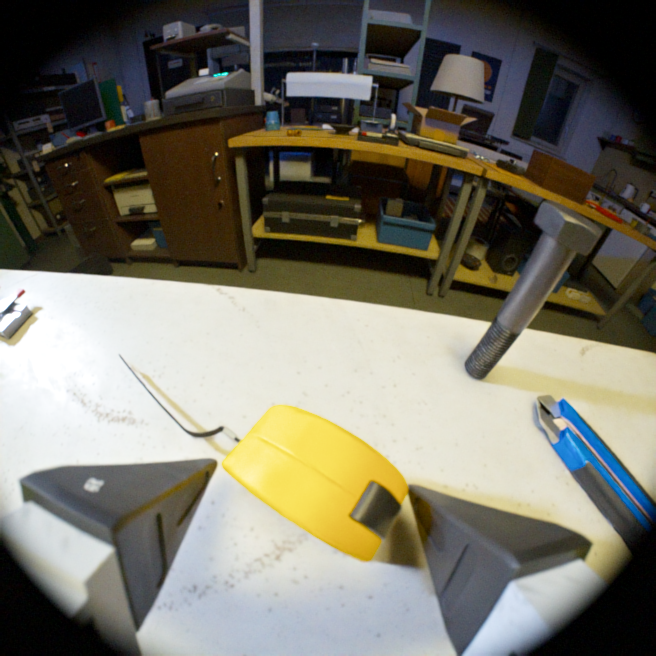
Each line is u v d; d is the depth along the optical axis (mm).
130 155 1307
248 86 1025
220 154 1017
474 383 162
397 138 887
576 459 107
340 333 188
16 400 120
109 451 114
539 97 1965
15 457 94
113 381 146
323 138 919
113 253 1520
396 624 69
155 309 196
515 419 141
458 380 163
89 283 220
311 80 1104
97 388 140
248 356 170
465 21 1632
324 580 84
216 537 94
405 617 71
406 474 121
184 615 65
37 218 1927
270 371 163
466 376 166
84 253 1542
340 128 980
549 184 857
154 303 201
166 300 204
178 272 1552
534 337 195
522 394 155
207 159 1036
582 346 190
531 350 184
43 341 161
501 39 1665
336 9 1778
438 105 2484
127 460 113
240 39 850
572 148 2311
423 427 141
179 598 70
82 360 154
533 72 1778
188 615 66
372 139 909
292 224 1355
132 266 1606
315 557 92
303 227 1361
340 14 1820
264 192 1680
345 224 1316
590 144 2164
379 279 1571
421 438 136
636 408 137
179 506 54
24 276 232
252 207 1527
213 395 148
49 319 180
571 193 845
